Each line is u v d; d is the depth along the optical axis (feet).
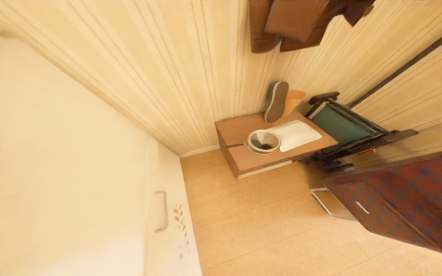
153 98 1.411
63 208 0.604
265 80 1.641
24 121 0.594
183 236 1.625
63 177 0.653
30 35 0.766
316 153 2.436
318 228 2.135
